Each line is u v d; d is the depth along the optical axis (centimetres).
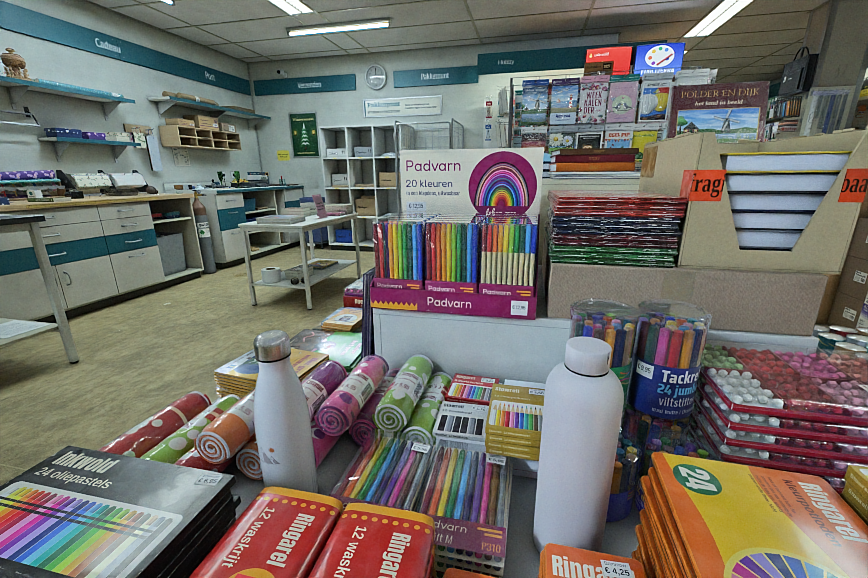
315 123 571.1
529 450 55.3
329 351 100.2
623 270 69.0
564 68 442.8
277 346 47.7
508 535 51.1
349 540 39.0
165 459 57.8
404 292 78.0
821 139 68.4
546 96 308.9
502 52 452.4
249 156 585.0
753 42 495.5
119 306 335.6
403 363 83.7
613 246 69.5
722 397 52.9
